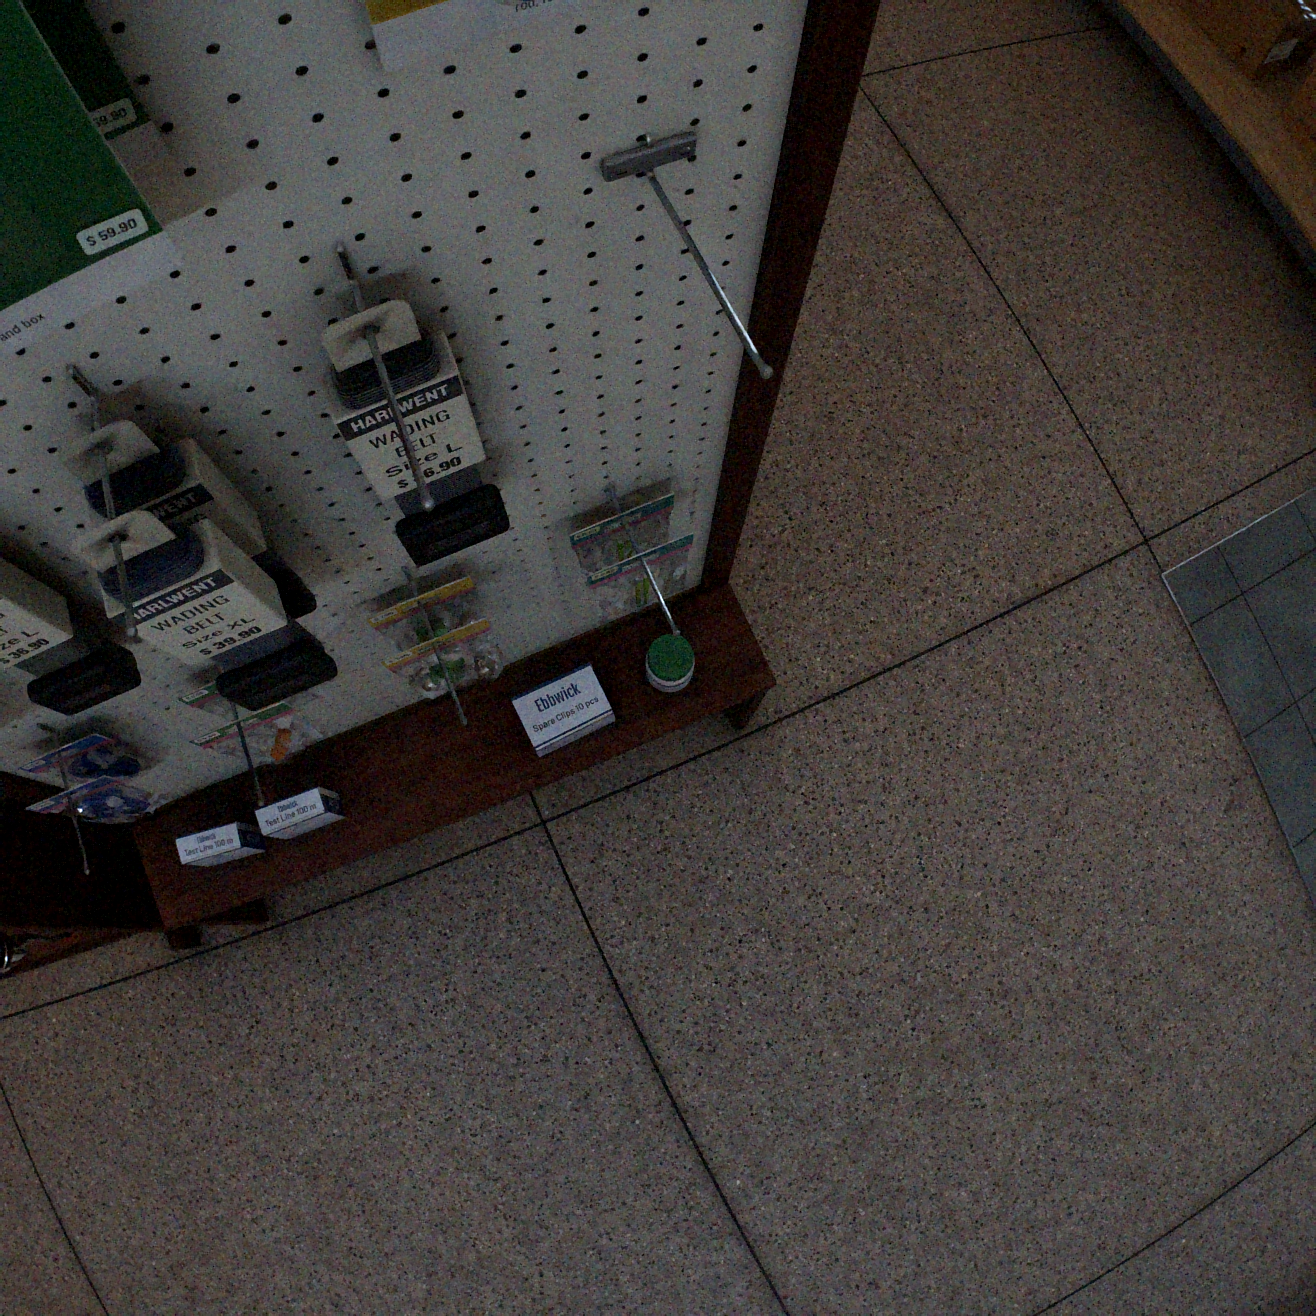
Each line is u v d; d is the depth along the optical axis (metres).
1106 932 1.346
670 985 1.295
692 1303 1.136
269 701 0.576
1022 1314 1.139
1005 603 1.503
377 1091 1.213
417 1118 1.205
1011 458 1.582
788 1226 1.185
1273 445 1.630
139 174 0.312
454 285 0.469
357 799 1.044
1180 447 1.613
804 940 1.326
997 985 1.316
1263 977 1.326
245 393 0.463
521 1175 1.189
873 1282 1.157
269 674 0.540
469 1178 1.181
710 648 1.126
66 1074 1.162
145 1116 1.158
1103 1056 1.283
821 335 1.632
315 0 0.286
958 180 1.762
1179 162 1.834
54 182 0.226
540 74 0.367
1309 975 1.328
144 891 1.156
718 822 1.374
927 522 1.537
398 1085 1.219
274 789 1.040
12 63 0.183
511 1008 1.270
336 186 0.372
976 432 1.593
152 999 1.221
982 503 1.553
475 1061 1.241
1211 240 1.772
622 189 0.459
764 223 0.538
